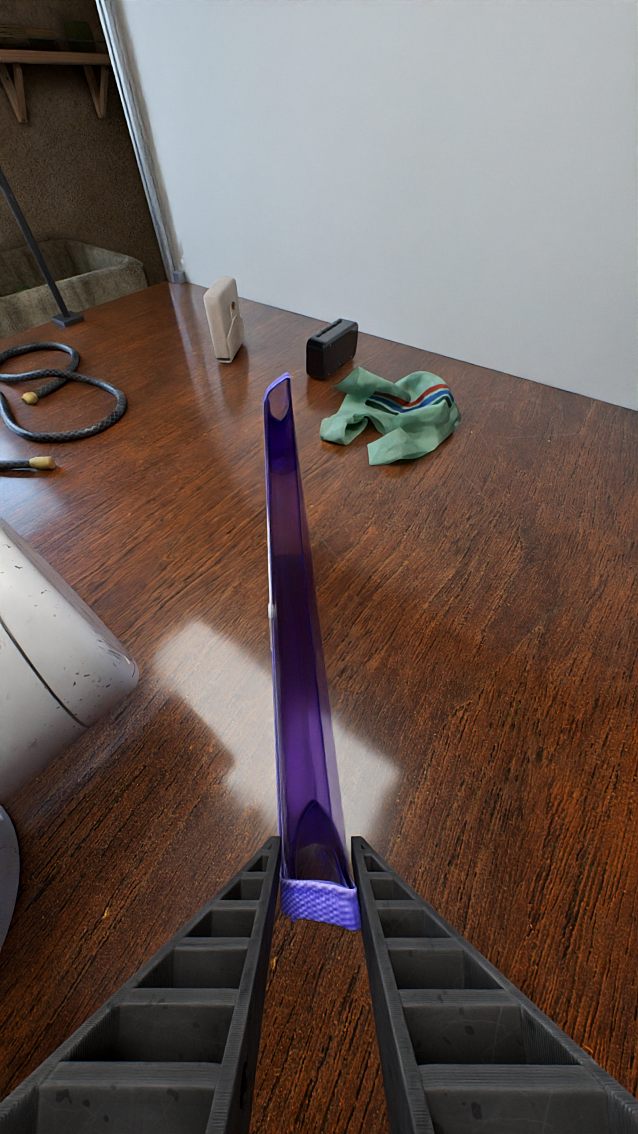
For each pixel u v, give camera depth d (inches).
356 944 10.64
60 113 51.67
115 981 10.20
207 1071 2.20
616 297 24.53
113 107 56.09
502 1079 2.14
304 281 36.50
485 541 19.96
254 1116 8.88
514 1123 2.07
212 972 3.12
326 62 25.24
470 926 10.88
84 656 6.80
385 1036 2.67
